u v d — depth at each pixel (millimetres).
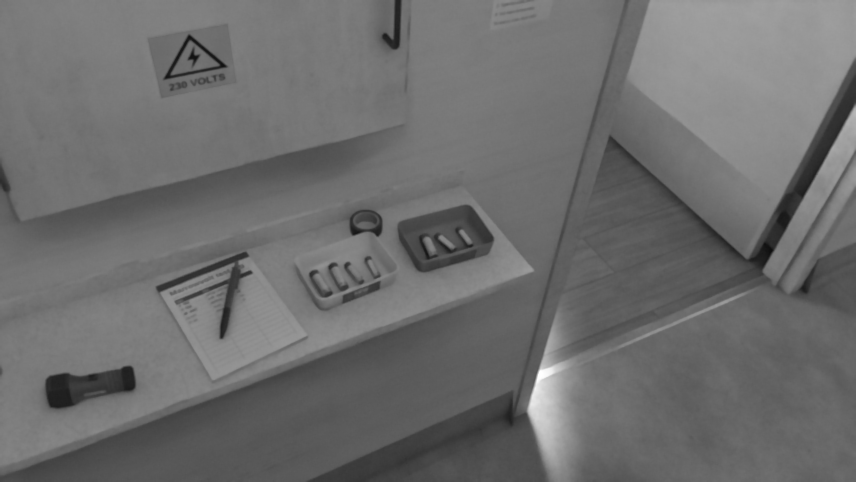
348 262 1087
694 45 2434
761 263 2506
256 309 1023
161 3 701
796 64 2115
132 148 788
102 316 1005
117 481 1354
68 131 741
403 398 1664
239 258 1089
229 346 976
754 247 2457
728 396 2113
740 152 2391
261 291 1047
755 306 2366
